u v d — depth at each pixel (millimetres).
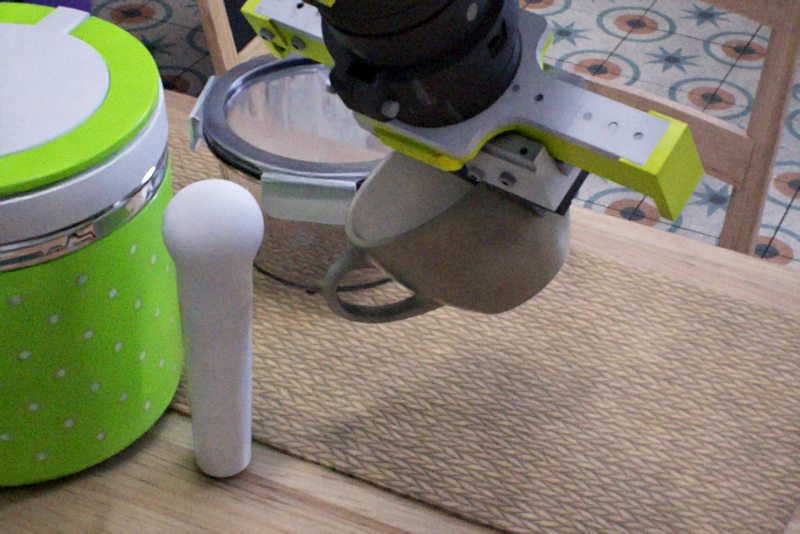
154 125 678
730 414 773
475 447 749
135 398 726
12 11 742
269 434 753
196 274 658
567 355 809
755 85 2649
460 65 518
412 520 711
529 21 561
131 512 710
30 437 699
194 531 701
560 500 721
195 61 2664
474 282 651
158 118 683
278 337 815
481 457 744
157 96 686
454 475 733
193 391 703
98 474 730
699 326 831
